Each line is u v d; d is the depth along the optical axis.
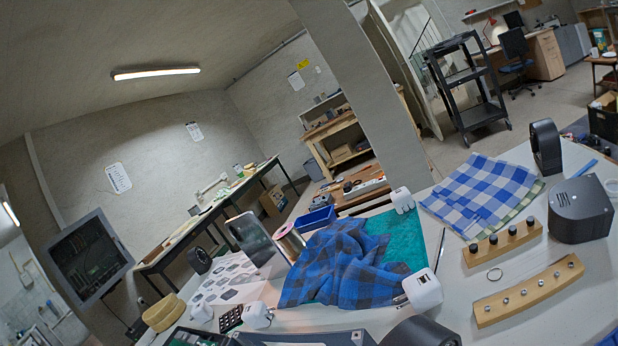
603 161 0.157
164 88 2.338
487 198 0.300
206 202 2.596
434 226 0.345
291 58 3.397
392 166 0.952
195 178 2.582
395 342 0.133
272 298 0.392
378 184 1.291
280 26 2.655
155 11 1.100
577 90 1.286
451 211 0.339
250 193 3.409
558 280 0.118
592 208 0.111
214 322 0.386
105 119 1.666
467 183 0.367
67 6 0.477
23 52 0.389
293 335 0.220
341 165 3.878
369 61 0.816
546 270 0.138
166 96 2.548
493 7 2.070
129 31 1.084
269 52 3.434
